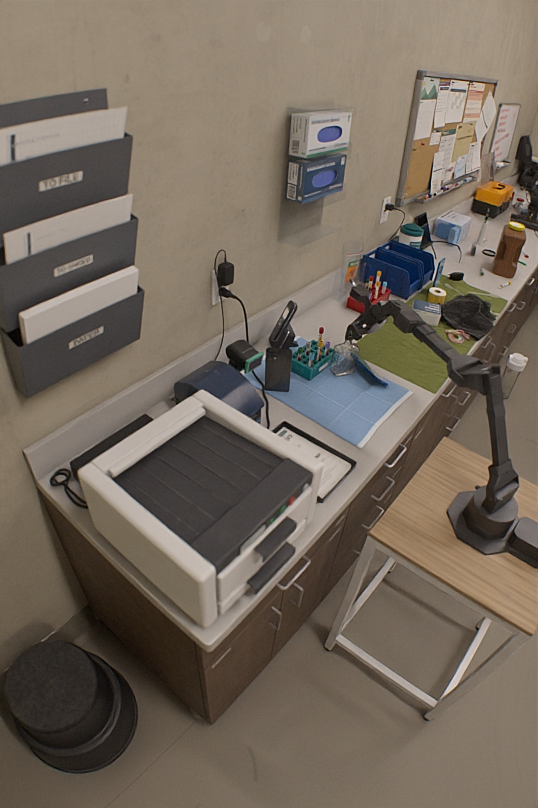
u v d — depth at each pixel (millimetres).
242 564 859
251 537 844
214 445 1041
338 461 1257
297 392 1478
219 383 1267
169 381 1409
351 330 1441
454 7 1773
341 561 1634
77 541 1171
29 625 1391
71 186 845
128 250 1023
